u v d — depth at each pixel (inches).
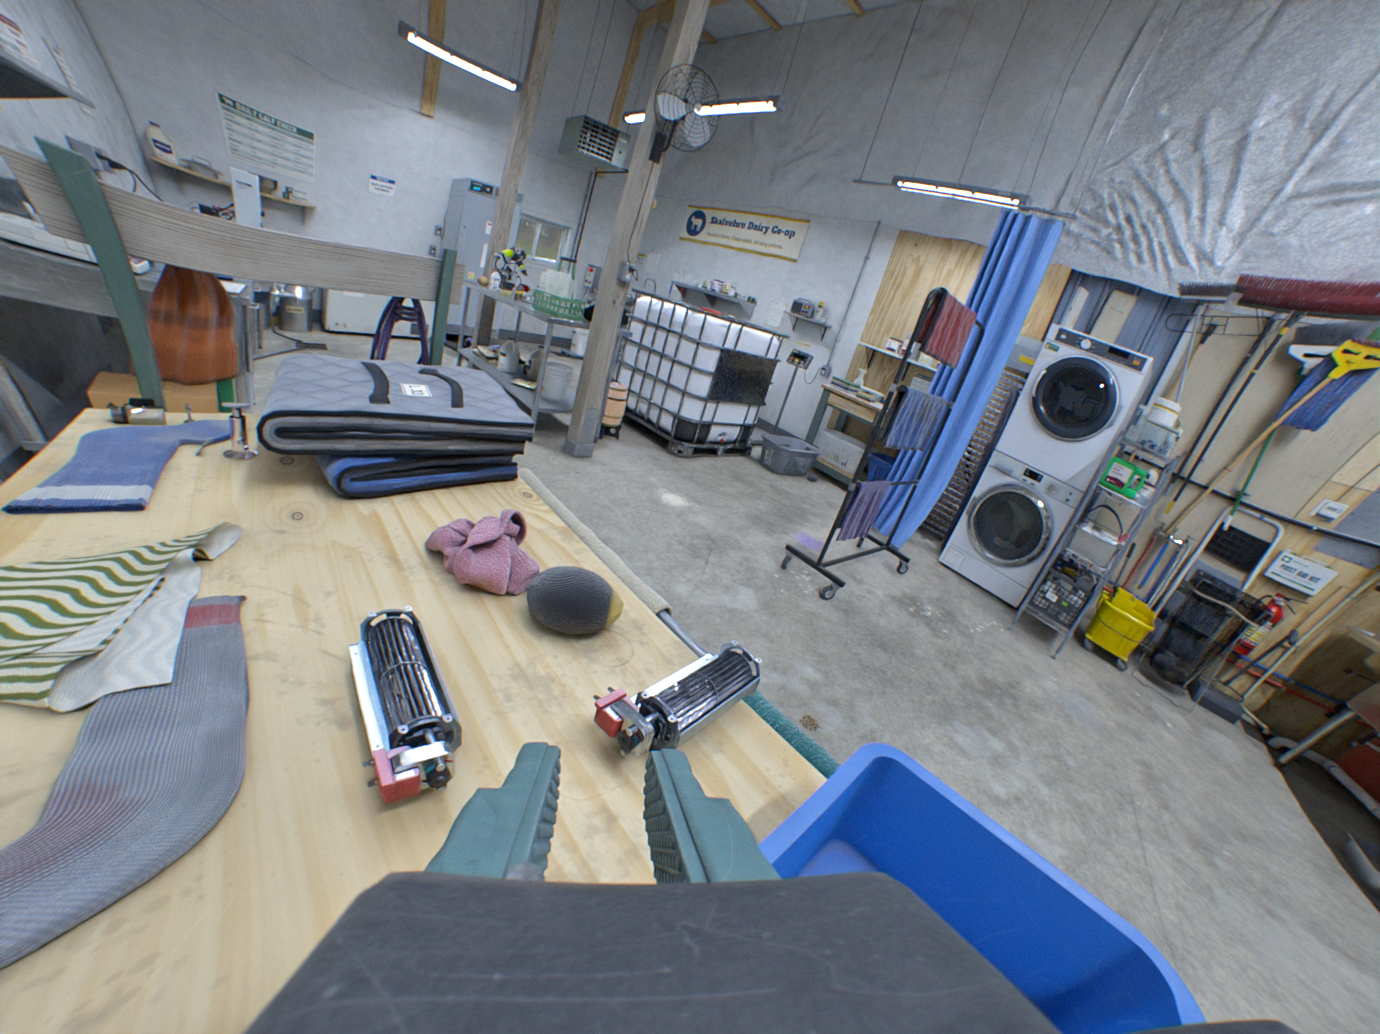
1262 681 115.27
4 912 8.67
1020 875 12.77
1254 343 109.47
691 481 148.76
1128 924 11.31
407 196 198.50
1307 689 109.89
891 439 102.04
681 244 262.38
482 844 3.10
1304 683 110.88
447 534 23.52
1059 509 124.55
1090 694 103.85
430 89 179.47
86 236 22.92
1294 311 100.57
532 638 21.54
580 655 21.58
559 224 255.02
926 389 181.11
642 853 14.43
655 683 21.48
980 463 155.18
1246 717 117.63
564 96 216.72
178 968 8.61
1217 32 109.42
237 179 113.56
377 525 24.97
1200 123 111.87
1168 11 114.57
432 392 31.23
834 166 191.23
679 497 134.85
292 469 26.83
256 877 10.06
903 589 125.11
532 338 280.64
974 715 84.94
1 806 10.08
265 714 13.72
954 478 168.64
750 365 165.49
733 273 239.45
